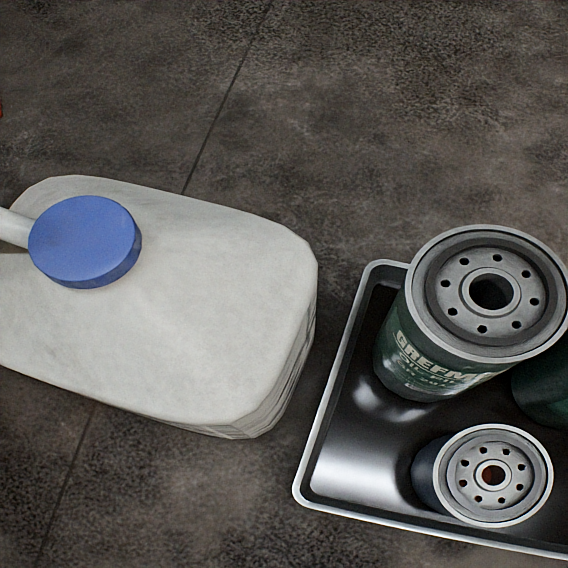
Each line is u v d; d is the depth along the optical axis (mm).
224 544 598
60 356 420
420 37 823
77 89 809
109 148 771
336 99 787
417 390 566
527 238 428
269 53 819
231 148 764
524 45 815
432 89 789
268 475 622
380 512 594
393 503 605
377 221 722
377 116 776
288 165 753
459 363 420
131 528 606
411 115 775
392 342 505
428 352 434
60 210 371
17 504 616
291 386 576
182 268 403
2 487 623
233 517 608
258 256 438
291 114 780
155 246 395
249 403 428
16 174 763
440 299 418
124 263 363
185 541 600
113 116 789
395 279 687
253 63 813
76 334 403
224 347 416
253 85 799
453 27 829
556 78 793
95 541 601
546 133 761
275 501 613
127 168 759
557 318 409
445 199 730
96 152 770
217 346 413
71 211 370
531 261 421
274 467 625
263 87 798
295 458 628
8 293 414
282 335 441
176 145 769
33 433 644
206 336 409
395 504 605
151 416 461
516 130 763
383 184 740
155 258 393
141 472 627
